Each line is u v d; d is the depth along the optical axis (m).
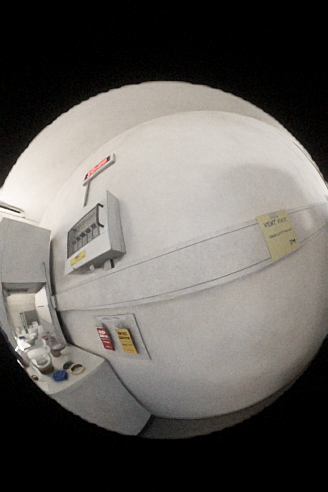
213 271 0.271
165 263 0.309
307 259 0.189
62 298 0.483
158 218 0.378
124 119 0.452
